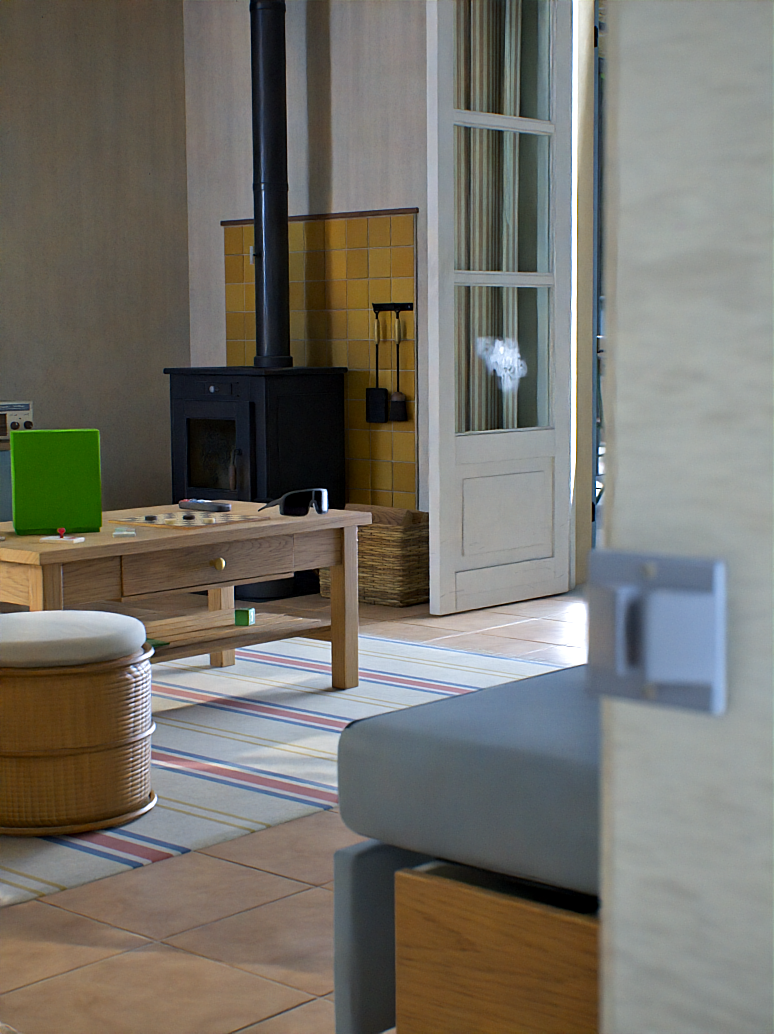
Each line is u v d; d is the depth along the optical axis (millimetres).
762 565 785
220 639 4187
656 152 804
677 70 793
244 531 4022
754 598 789
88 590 3743
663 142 801
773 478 777
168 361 7017
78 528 3941
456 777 1935
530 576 5752
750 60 768
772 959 798
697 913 823
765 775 793
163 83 6910
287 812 3240
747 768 799
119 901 2756
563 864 1843
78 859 2964
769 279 771
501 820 1895
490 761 1910
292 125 6611
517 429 5670
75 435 3916
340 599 4330
